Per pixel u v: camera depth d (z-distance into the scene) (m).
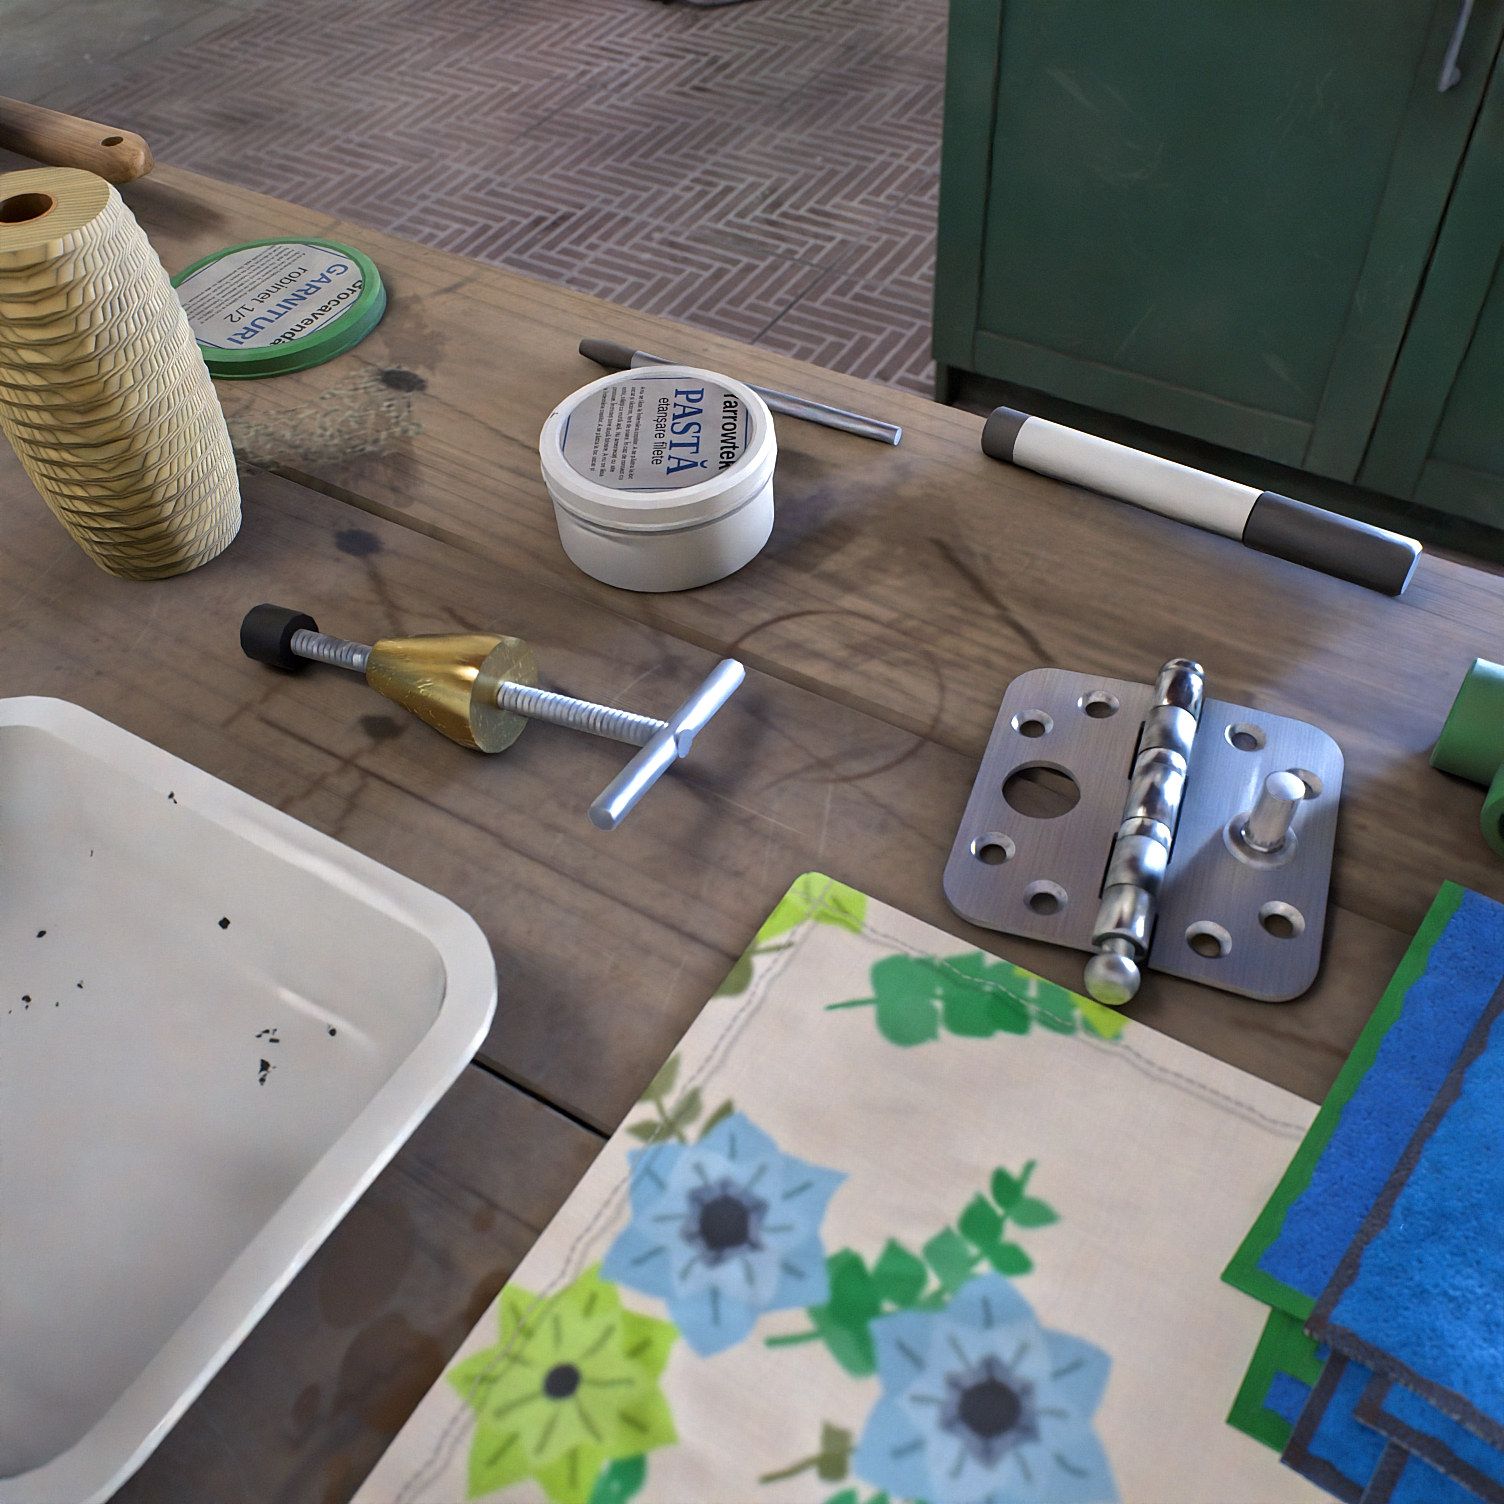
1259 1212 0.301
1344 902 0.356
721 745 0.396
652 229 2.305
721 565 0.435
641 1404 0.282
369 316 0.538
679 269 2.223
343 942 0.335
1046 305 1.739
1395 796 0.375
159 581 0.452
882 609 0.429
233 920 0.355
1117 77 1.511
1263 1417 0.273
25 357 0.387
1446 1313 0.271
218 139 2.578
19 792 0.372
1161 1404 0.278
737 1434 0.277
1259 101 1.452
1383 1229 0.286
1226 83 1.457
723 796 0.384
